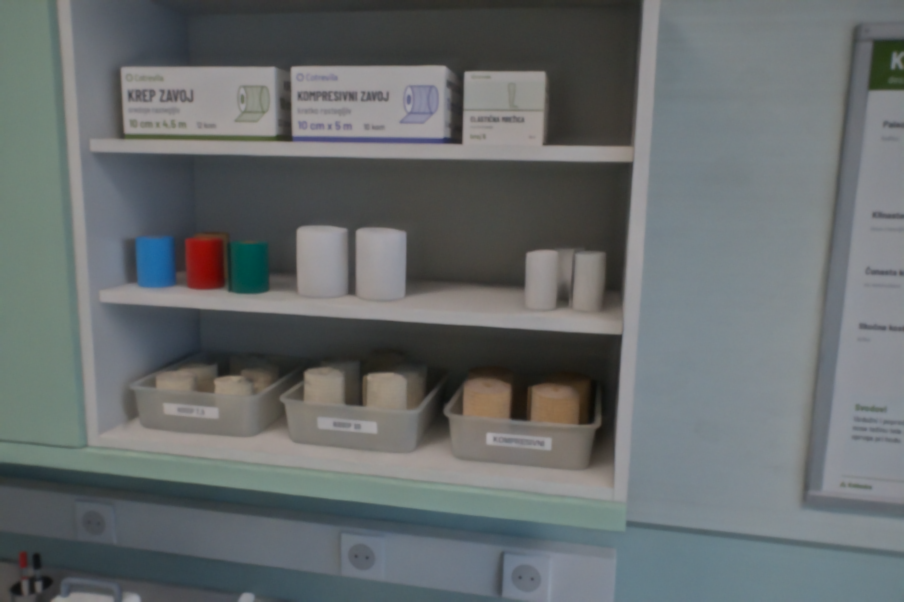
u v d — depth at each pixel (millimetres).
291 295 1123
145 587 1543
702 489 1290
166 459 1118
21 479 1571
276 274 1334
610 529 993
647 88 907
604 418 1282
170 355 1333
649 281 1250
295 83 1069
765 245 1203
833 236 1173
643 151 920
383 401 1106
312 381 1124
